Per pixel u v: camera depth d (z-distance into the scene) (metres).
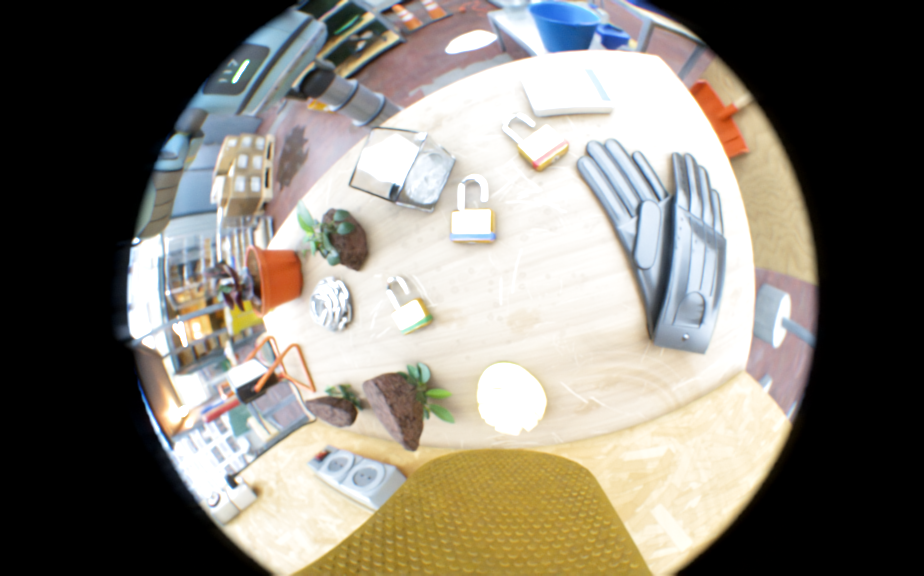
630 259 0.190
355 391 0.387
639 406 0.224
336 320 0.312
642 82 0.118
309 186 1.440
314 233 0.243
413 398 0.259
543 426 0.275
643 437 0.201
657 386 0.211
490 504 0.061
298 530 0.103
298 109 1.343
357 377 0.371
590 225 0.205
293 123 1.402
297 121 1.376
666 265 0.174
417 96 1.004
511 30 0.421
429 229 0.259
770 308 0.376
